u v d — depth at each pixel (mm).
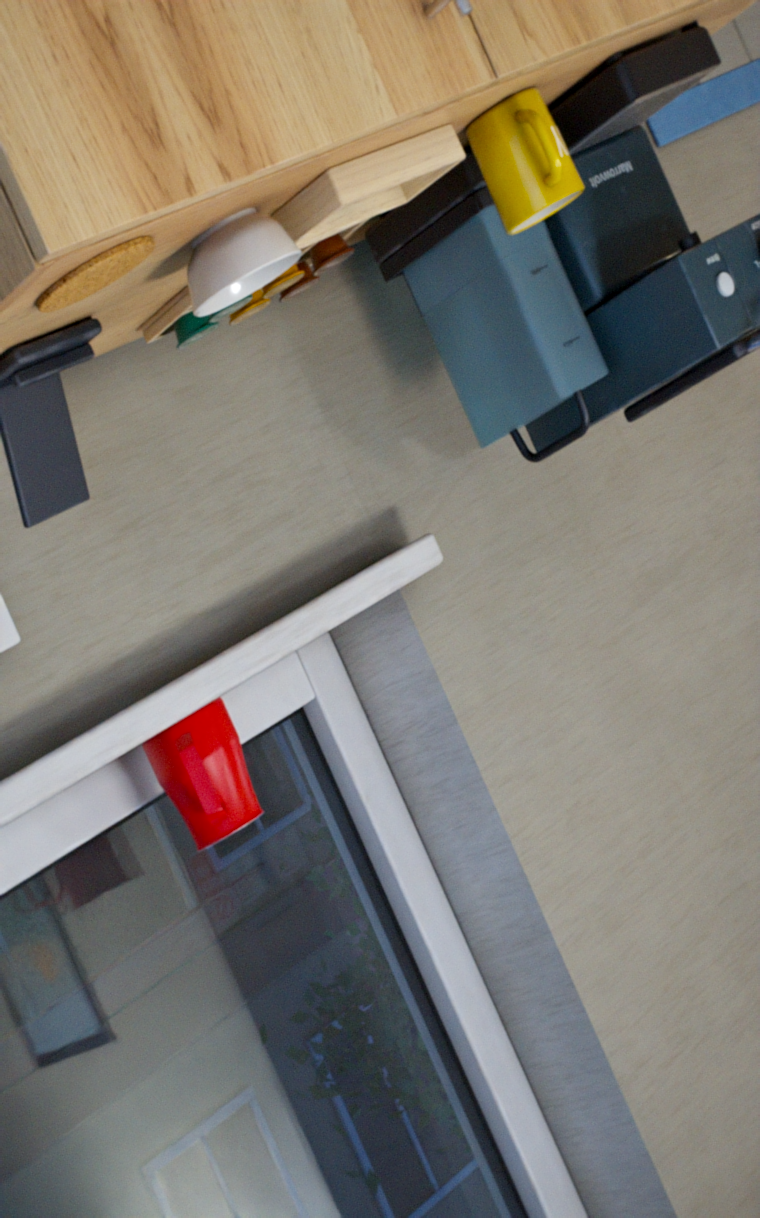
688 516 2541
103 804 2129
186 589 2096
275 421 2213
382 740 2346
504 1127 2326
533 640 2347
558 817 2304
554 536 2405
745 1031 2386
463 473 2348
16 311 1680
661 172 2271
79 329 1846
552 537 2402
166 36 1681
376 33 1816
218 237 1789
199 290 1796
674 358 2131
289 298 2148
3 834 2057
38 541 2012
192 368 2168
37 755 1955
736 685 2516
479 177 2109
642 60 2100
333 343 2286
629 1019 2291
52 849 2084
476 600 2313
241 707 2255
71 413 2070
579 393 2158
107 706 2011
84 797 2119
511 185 1993
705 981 2369
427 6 1854
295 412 2232
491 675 2299
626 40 2061
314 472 2227
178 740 2032
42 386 1881
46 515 1878
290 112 1737
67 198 1587
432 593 2279
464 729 2258
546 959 2276
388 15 1830
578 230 2175
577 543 2423
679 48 2138
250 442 2188
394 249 2202
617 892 2326
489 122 1992
